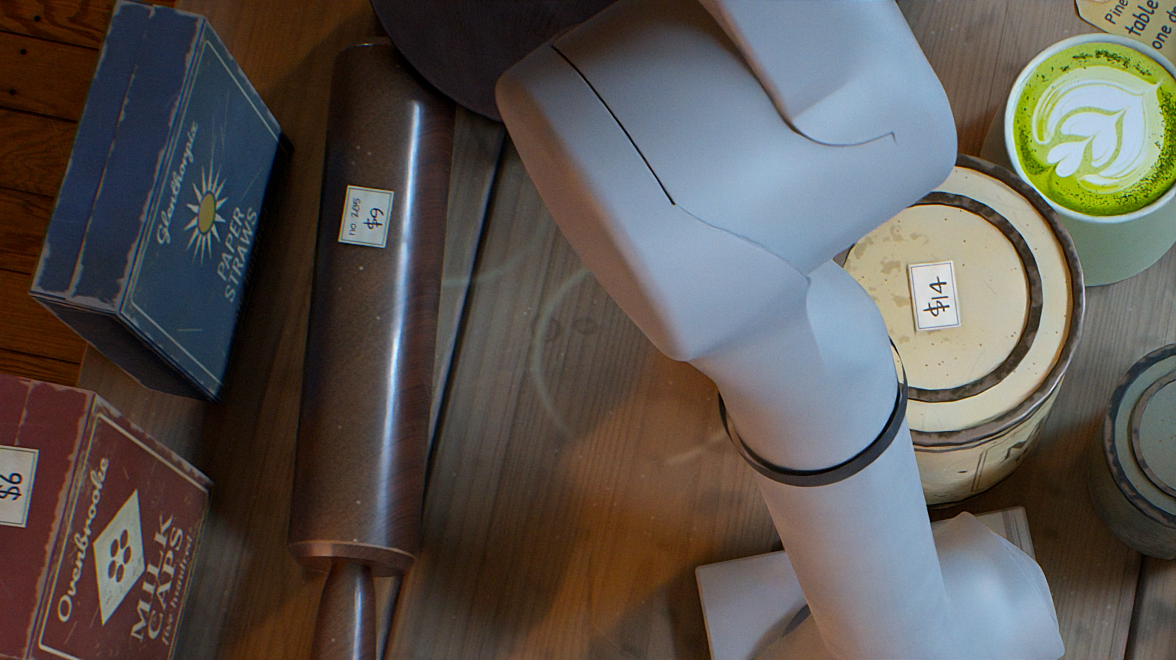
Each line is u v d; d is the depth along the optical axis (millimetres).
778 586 848
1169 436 805
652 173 375
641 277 382
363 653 813
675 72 377
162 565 809
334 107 837
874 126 387
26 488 708
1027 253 759
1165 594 867
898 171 398
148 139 744
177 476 808
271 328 864
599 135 374
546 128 375
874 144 390
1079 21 903
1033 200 761
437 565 853
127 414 856
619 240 377
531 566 855
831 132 383
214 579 848
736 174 380
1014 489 870
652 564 857
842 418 494
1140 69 828
